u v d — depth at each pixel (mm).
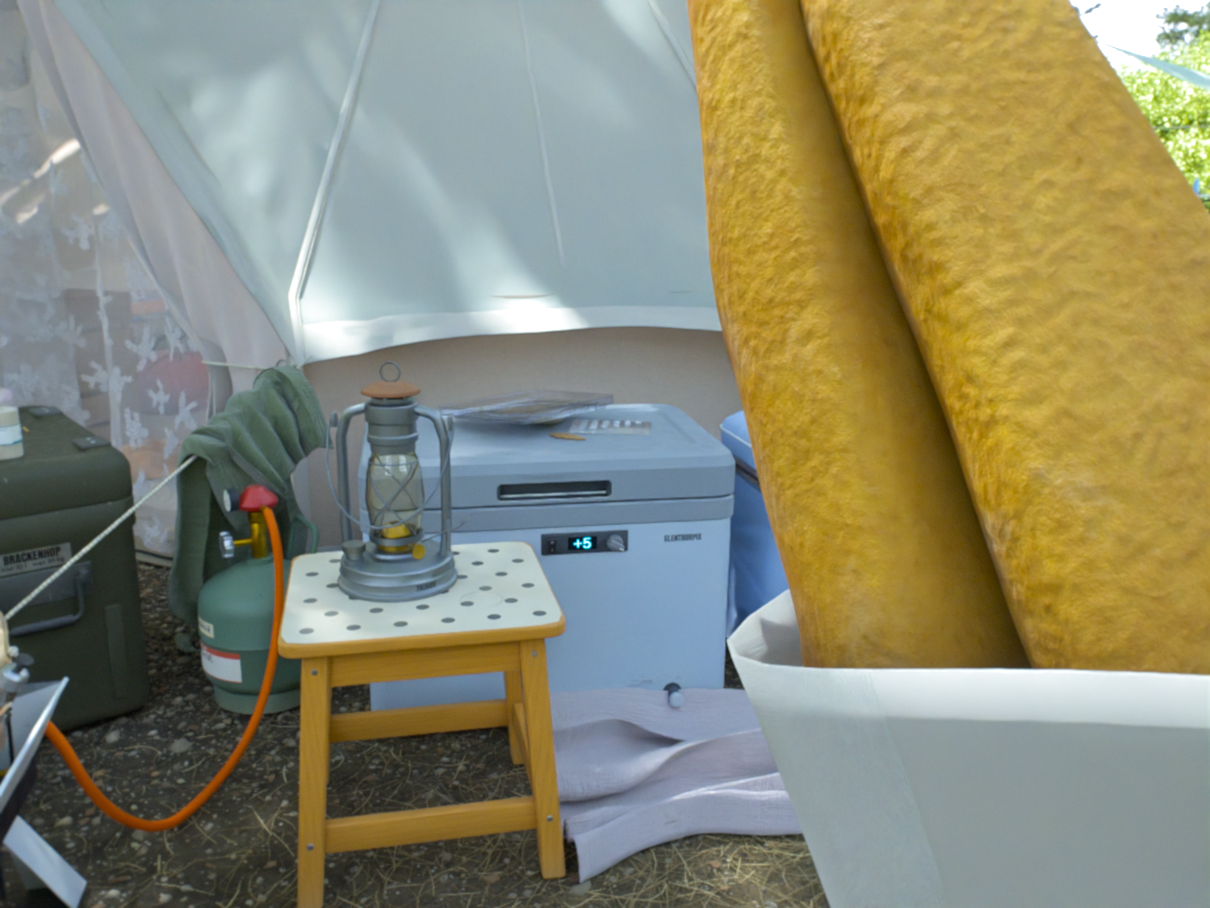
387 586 1269
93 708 1624
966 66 174
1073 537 158
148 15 2117
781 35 194
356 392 2088
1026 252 166
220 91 2151
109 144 2130
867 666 191
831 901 210
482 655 1234
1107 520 157
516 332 2044
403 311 2025
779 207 195
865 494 188
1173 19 34961
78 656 1594
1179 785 138
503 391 2180
